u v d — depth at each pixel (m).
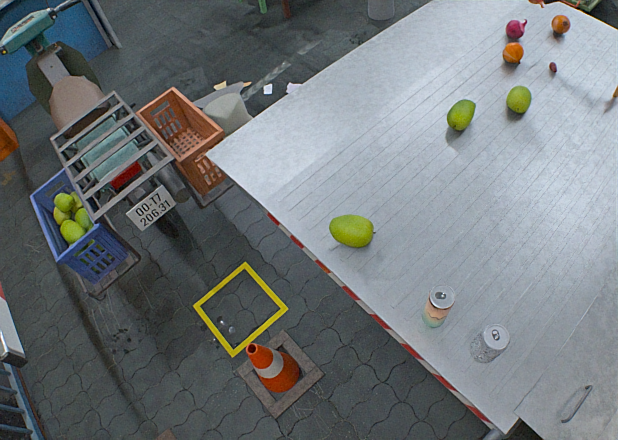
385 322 0.947
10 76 2.873
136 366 1.791
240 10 3.287
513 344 0.865
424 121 1.253
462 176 1.125
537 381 0.806
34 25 1.783
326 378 1.652
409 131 1.240
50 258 2.204
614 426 0.720
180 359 1.783
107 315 1.953
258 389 1.650
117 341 1.870
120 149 1.553
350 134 1.268
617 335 0.817
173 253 2.089
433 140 1.206
